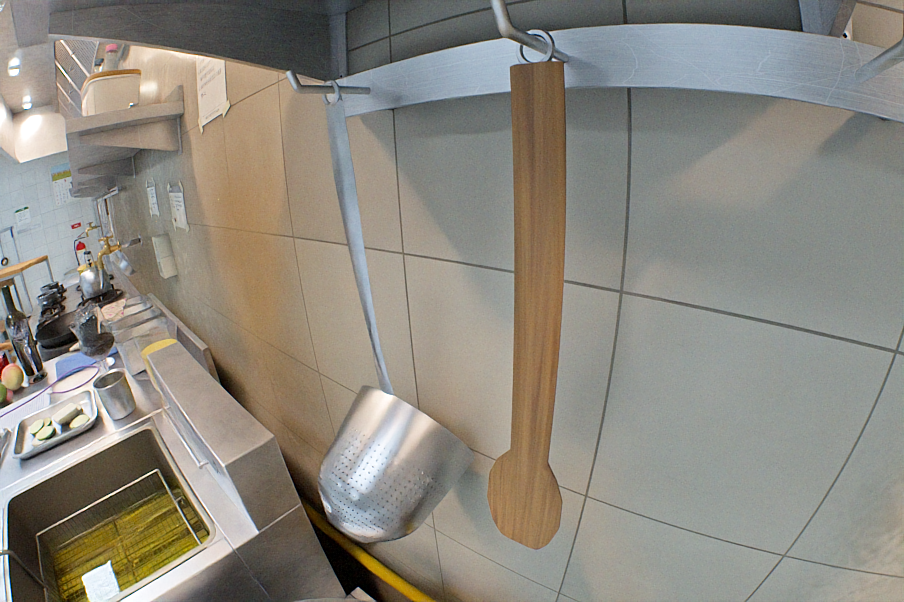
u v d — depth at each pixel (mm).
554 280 178
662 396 257
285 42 286
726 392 225
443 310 360
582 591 375
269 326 619
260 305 616
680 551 280
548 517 230
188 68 580
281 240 504
